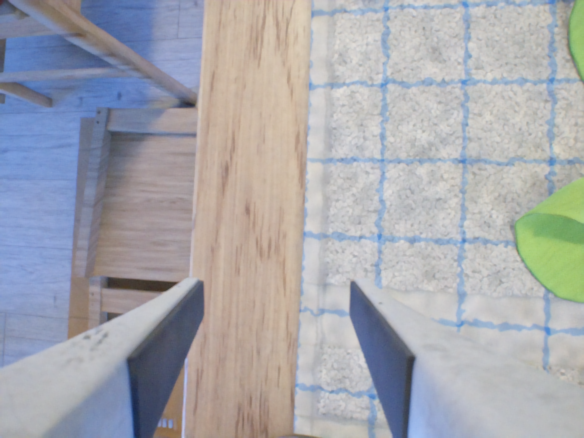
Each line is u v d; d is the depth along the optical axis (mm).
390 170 183
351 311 96
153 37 1048
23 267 1095
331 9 191
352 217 185
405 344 57
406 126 182
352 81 188
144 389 55
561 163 170
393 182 183
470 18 179
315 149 190
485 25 178
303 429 186
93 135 977
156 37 1046
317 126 190
